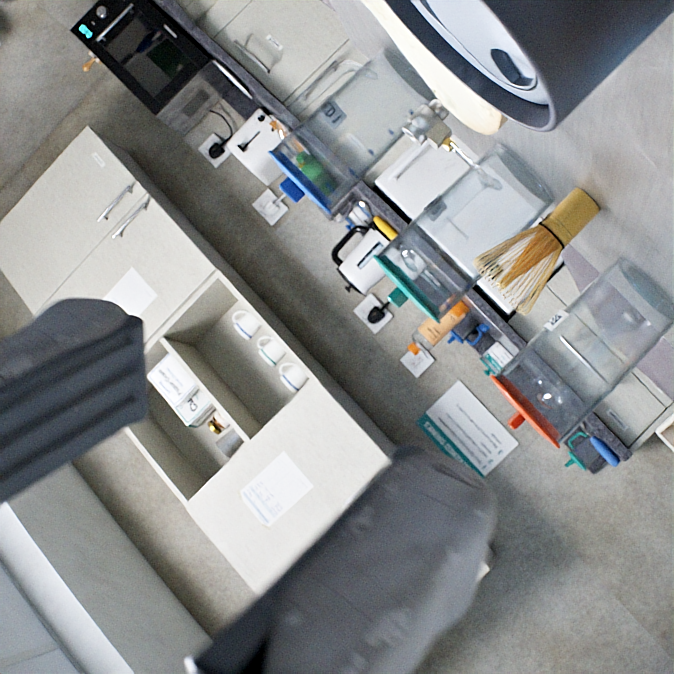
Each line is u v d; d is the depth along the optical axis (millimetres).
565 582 2730
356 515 79
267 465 2707
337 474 2646
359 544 74
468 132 870
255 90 2543
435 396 2919
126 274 2917
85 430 103
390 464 86
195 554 3074
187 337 3047
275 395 3045
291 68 2565
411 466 84
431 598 74
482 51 242
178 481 2859
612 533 2710
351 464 2638
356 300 3030
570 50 203
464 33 243
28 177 3463
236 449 2832
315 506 2652
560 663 2698
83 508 3039
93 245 2967
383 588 71
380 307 2993
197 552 3073
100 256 2953
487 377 2881
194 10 2623
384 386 2968
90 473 3222
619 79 435
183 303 2860
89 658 2492
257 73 2593
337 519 78
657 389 2183
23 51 2973
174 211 3102
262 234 3151
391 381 2964
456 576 79
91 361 100
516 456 2824
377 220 2506
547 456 2797
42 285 3004
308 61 2553
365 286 2786
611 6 200
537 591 2750
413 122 608
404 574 73
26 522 2639
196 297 2860
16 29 2859
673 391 1904
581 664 2679
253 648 65
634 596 2663
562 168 682
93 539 2918
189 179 3258
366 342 3003
